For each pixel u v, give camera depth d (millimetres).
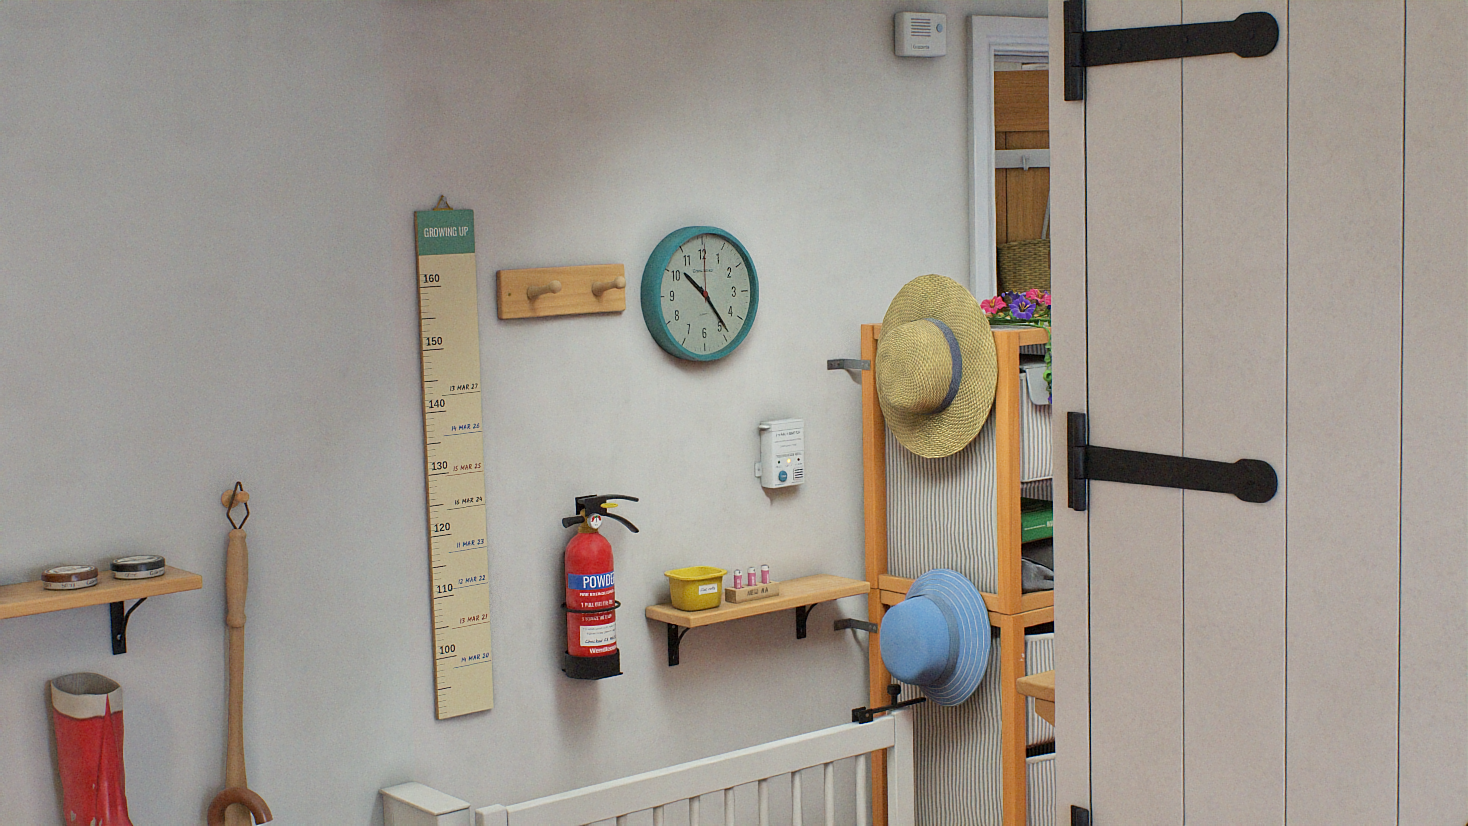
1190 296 1716
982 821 3741
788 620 3833
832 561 3893
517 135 3382
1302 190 1622
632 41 3516
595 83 3474
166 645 3055
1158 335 1745
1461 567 1545
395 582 3294
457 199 3318
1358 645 1621
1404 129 1551
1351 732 1633
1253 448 1681
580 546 3434
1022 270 4584
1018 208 4673
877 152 3894
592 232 3491
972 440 3668
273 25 3095
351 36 3178
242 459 3111
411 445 3296
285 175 3124
